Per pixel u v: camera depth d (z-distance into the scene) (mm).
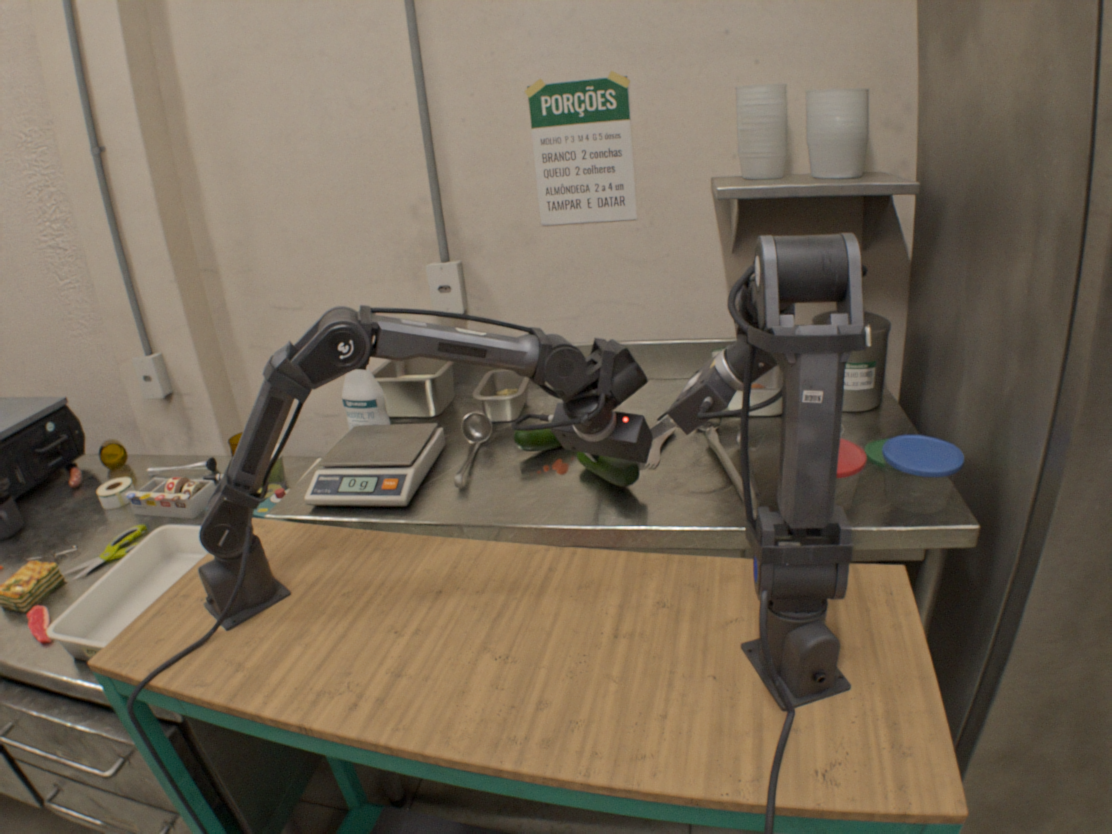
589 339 1536
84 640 971
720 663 683
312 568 918
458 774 616
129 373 1719
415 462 1153
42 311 1821
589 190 1394
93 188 1502
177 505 1442
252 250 1603
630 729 618
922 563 959
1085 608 782
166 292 1586
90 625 1083
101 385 1888
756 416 1284
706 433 1185
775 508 985
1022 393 823
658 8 1216
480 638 760
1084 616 788
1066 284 693
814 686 616
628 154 1348
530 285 1509
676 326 1484
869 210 1252
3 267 1784
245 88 1431
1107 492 711
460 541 949
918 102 1145
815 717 599
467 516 1057
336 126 1435
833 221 1323
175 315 1610
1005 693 865
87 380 1893
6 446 1532
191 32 1393
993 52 808
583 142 1354
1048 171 708
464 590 845
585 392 880
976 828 999
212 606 836
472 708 662
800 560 590
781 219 1343
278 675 724
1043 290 751
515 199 1434
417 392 1409
